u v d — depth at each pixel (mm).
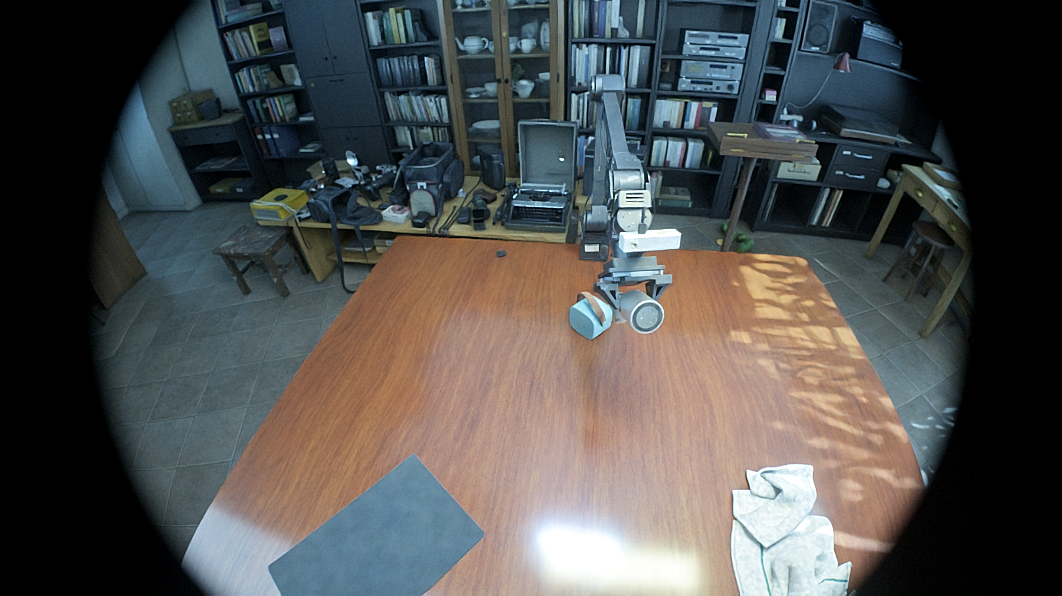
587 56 2556
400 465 771
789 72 2327
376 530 670
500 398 896
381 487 735
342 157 3325
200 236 3238
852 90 2497
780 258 1290
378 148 3213
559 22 2342
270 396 1867
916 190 2056
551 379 934
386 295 1208
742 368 934
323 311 2371
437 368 973
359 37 2657
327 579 600
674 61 2665
